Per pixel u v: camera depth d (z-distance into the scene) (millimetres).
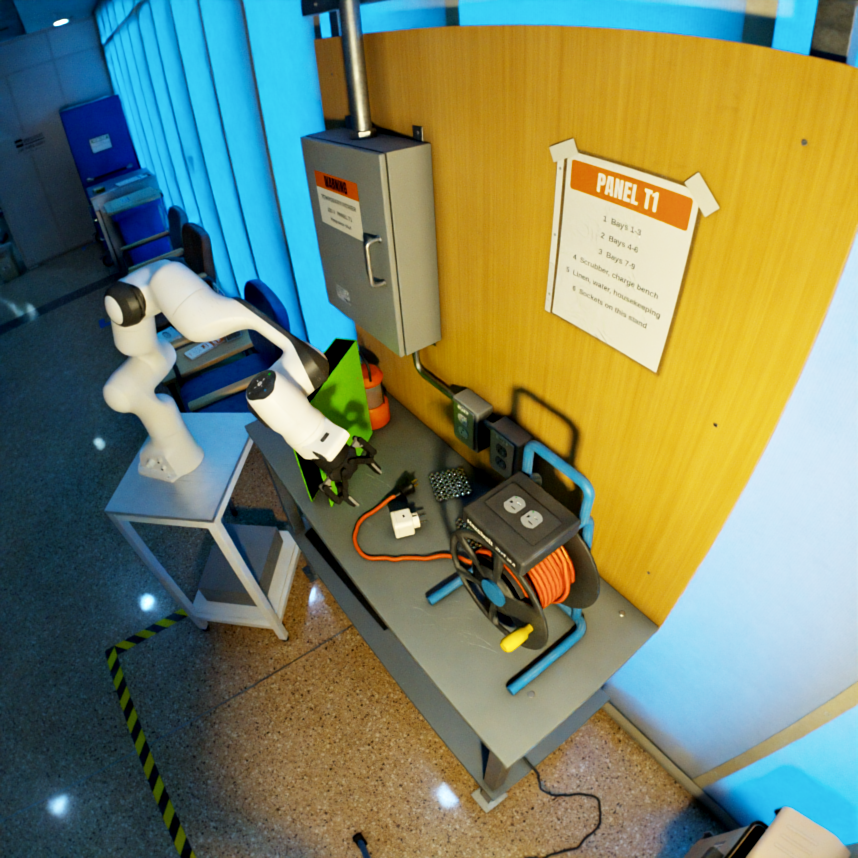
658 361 718
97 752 1475
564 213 736
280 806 1386
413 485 1290
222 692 1686
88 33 4301
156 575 1584
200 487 1402
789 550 749
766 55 394
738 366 610
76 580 2045
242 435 1557
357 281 1170
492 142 781
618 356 786
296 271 2124
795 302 506
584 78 586
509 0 694
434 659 981
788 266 494
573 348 864
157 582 2047
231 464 1465
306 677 1736
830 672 744
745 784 1078
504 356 1040
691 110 496
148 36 2613
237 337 2663
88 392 3155
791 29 414
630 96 549
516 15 702
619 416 843
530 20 689
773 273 514
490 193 847
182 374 2452
